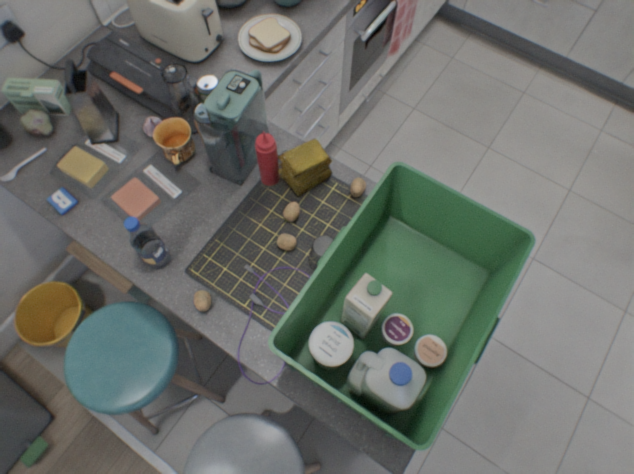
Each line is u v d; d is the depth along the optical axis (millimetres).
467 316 1129
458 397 1928
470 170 2377
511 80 2621
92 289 2112
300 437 1864
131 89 1354
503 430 1877
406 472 1814
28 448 1772
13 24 1262
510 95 2577
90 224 1235
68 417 1890
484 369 1975
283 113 1658
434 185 1043
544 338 2029
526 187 2338
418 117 2512
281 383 1072
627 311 2079
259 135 1141
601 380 1957
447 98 2566
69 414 1895
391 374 826
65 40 1458
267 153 1139
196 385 1640
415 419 1002
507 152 2423
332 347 980
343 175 1300
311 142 1218
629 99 2535
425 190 1075
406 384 839
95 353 1354
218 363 1981
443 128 2483
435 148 2431
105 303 2086
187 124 1255
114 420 1884
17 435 1719
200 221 1240
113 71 1380
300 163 1190
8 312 1888
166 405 1911
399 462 1006
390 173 1059
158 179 1291
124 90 1392
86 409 1900
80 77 1228
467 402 1920
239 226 1231
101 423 1882
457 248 1182
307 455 1837
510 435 1869
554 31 2421
